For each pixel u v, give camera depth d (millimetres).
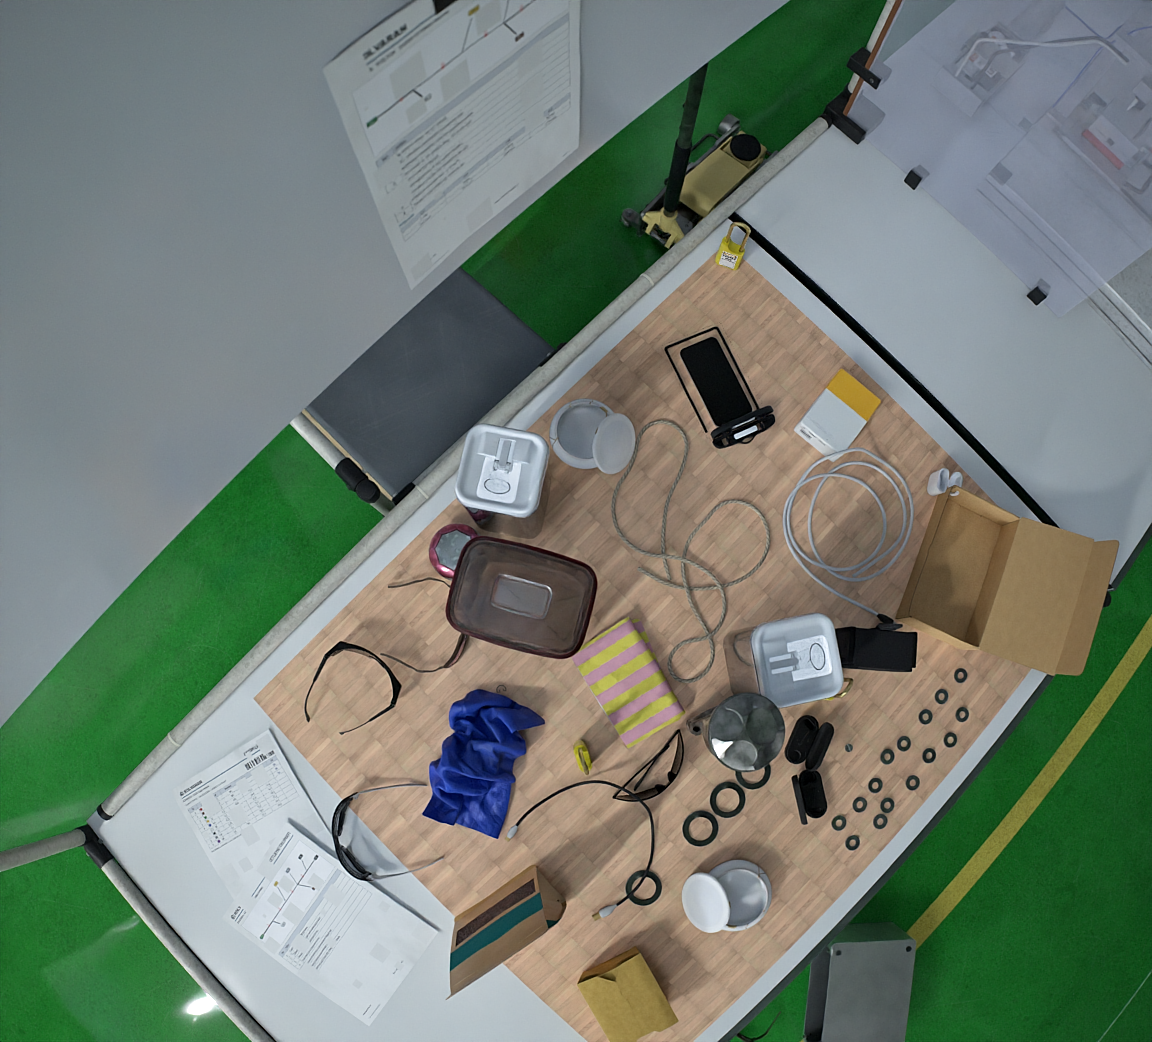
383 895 1199
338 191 525
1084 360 1368
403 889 1208
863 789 1232
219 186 433
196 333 520
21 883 2084
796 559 1298
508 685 1268
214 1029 2013
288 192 486
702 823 1225
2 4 247
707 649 1276
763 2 774
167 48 330
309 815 1227
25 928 2057
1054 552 1204
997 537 1305
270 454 2331
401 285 695
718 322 1378
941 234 1414
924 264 1402
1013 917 2061
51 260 371
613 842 1221
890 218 1419
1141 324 1306
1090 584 1148
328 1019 1165
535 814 1230
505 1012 1169
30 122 300
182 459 622
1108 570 1121
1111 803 2117
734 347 1370
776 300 1386
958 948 2048
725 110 2544
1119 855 2085
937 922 2065
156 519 656
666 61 730
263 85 398
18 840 2110
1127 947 2026
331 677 1270
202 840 1217
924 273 1398
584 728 1255
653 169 2499
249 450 702
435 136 556
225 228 465
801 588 1293
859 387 1307
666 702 1234
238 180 441
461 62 508
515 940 1007
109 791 2145
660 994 1115
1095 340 1376
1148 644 2206
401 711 1260
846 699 1259
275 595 2254
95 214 373
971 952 2045
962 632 1275
